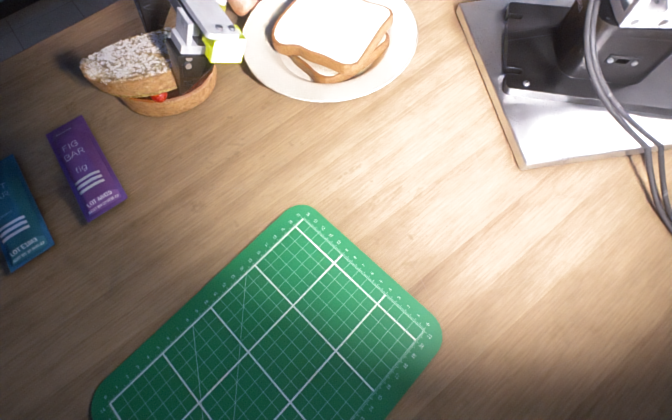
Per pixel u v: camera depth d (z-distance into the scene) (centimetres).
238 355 26.2
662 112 31.1
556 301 26.6
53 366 26.8
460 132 33.3
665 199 28.5
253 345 26.4
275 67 35.9
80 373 26.5
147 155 34.4
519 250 28.4
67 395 25.9
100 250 30.5
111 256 30.2
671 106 30.6
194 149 34.3
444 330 26.3
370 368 25.3
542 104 32.5
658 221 28.7
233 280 28.5
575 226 28.9
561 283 27.2
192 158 33.9
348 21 36.0
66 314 28.4
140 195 32.6
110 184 32.1
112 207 31.6
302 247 29.3
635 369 24.5
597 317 26.0
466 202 30.4
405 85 36.1
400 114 34.6
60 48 41.4
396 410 24.3
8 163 34.0
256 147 34.0
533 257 28.1
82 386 26.1
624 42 28.3
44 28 156.1
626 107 31.4
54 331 27.9
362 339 26.1
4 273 30.2
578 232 28.7
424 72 36.6
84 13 158.8
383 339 26.1
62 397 25.9
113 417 25.0
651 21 26.3
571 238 28.6
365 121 34.5
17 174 33.7
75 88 38.6
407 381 24.8
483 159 32.0
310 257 29.0
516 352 25.4
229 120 35.5
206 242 30.3
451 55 37.4
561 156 30.2
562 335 25.7
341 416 24.2
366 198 31.1
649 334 25.4
